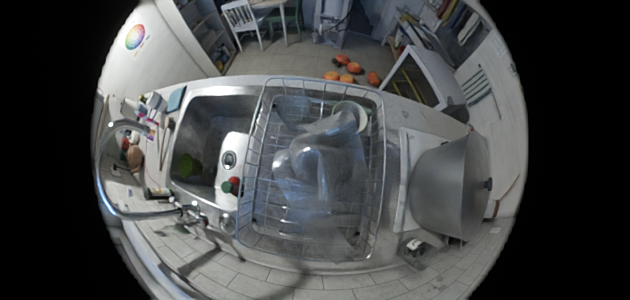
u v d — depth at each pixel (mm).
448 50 691
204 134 558
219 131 582
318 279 255
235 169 539
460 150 172
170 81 835
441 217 180
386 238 307
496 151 271
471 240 169
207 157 550
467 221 109
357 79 1504
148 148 367
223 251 285
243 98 441
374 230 317
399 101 418
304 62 1563
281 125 395
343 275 274
